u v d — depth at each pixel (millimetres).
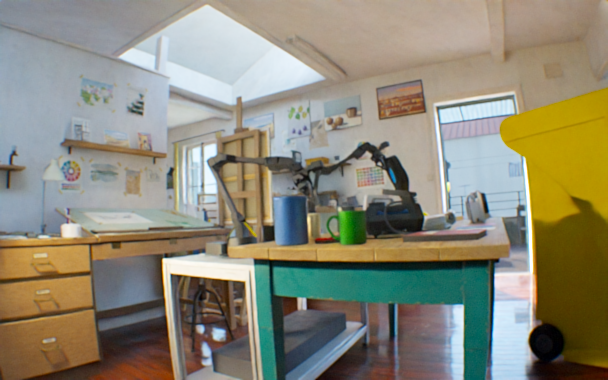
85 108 2358
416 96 4208
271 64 5051
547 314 1460
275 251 981
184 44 4223
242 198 3029
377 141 4469
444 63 4070
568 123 1373
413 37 3454
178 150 6442
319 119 4923
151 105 2929
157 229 2065
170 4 2610
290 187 5093
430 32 3335
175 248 2100
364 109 4586
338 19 3090
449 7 2847
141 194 2771
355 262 931
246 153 3098
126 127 2688
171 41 4071
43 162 2042
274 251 982
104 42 3037
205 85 4885
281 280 1046
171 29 3898
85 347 1465
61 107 2179
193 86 4676
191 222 2535
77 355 1416
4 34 1757
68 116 2229
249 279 1131
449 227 1336
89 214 2054
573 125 1361
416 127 4219
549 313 1450
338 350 1648
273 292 1059
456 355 1703
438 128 4206
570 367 1271
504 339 1802
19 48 1868
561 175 1426
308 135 4980
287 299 3390
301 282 1011
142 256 2710
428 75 4169
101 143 2473
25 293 1252
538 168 1555
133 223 2114
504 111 4834
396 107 4333
